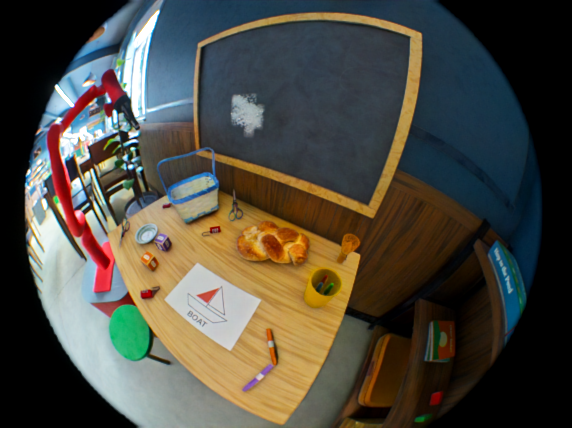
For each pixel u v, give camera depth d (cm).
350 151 38.1
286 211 60.8
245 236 45.0
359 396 29.3
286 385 18.9
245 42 31.6
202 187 60.0
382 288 55.4
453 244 31.6
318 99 34.8
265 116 44.3
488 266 13.7
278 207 61.8
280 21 23.2
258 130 48.1
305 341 27.6
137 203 87.7
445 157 25.1
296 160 47.4
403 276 47.5
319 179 46.8
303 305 35.0
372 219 44.9
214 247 45.7
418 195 33.6
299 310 33.8
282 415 12.5
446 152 24.0
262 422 24.5
